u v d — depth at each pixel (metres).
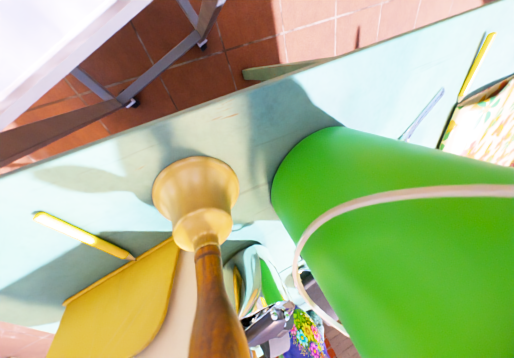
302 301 0.439
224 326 0.070
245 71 0.732
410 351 0.069
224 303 0.079
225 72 0.758
